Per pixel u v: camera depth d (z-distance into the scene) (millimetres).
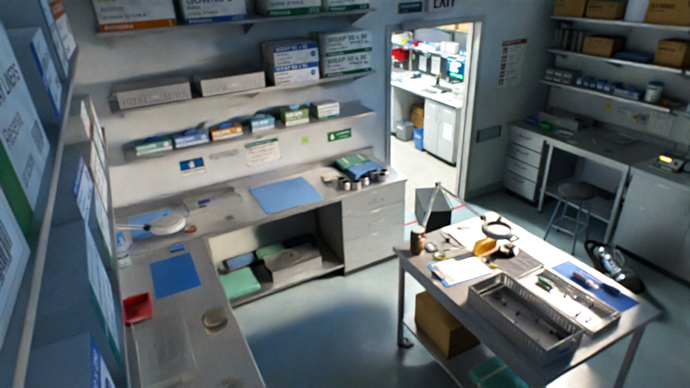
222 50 3284
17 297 472
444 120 5994
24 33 1134
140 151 3103
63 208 1156
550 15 4734
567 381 2670
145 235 3106
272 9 3051
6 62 729
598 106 4729
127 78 3060
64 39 1841
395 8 3823
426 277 2630
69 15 2765
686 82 3936
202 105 3377
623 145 4307
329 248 4177
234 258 3988
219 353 2160
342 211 3678
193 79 3269
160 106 2946
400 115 7212
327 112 3669
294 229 4268
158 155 3099
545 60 4980
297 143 3902
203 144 3248
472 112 4750
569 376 2701
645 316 2272
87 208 1270
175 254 2933
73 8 2760
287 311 3718
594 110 4781
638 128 4413
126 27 2684
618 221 4260
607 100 4624
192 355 2155
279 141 3810
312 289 3960
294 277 3807
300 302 3812
